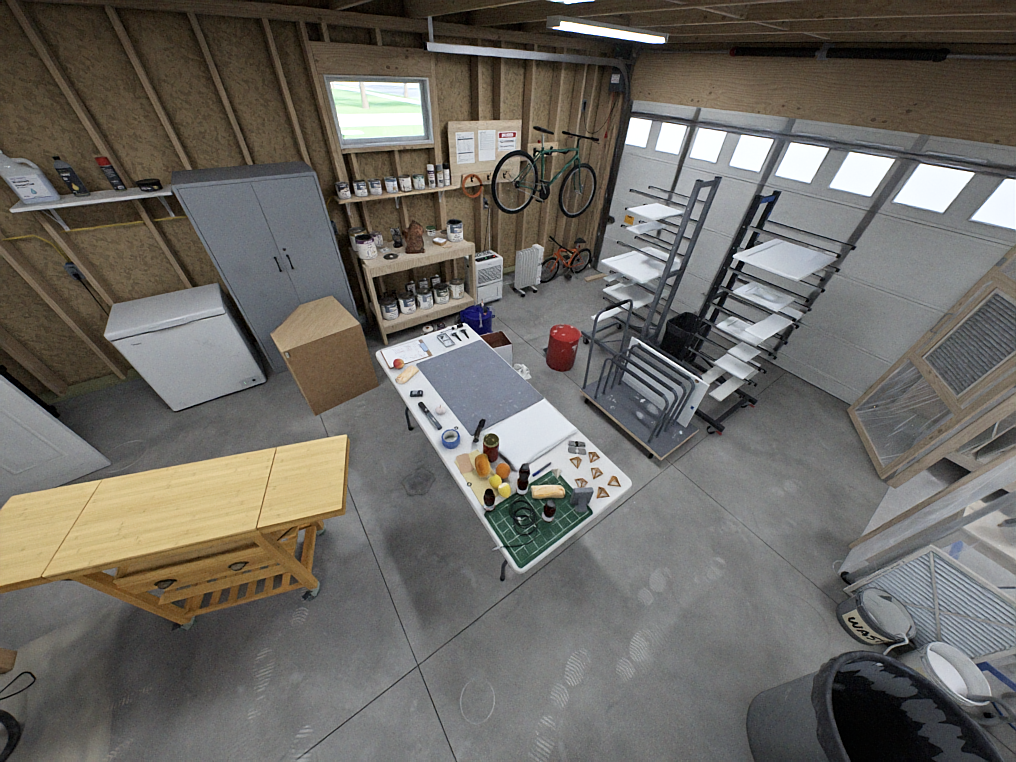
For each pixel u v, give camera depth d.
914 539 1.976
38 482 2.285
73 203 2.134
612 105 4.286
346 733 1.561
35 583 1.220
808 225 3.110
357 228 3.377
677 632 1.908
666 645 1.862
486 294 4.335
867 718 1.460
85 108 2.168
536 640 1.857
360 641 1.819
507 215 4.525
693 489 2.586
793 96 2.908
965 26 1.761
